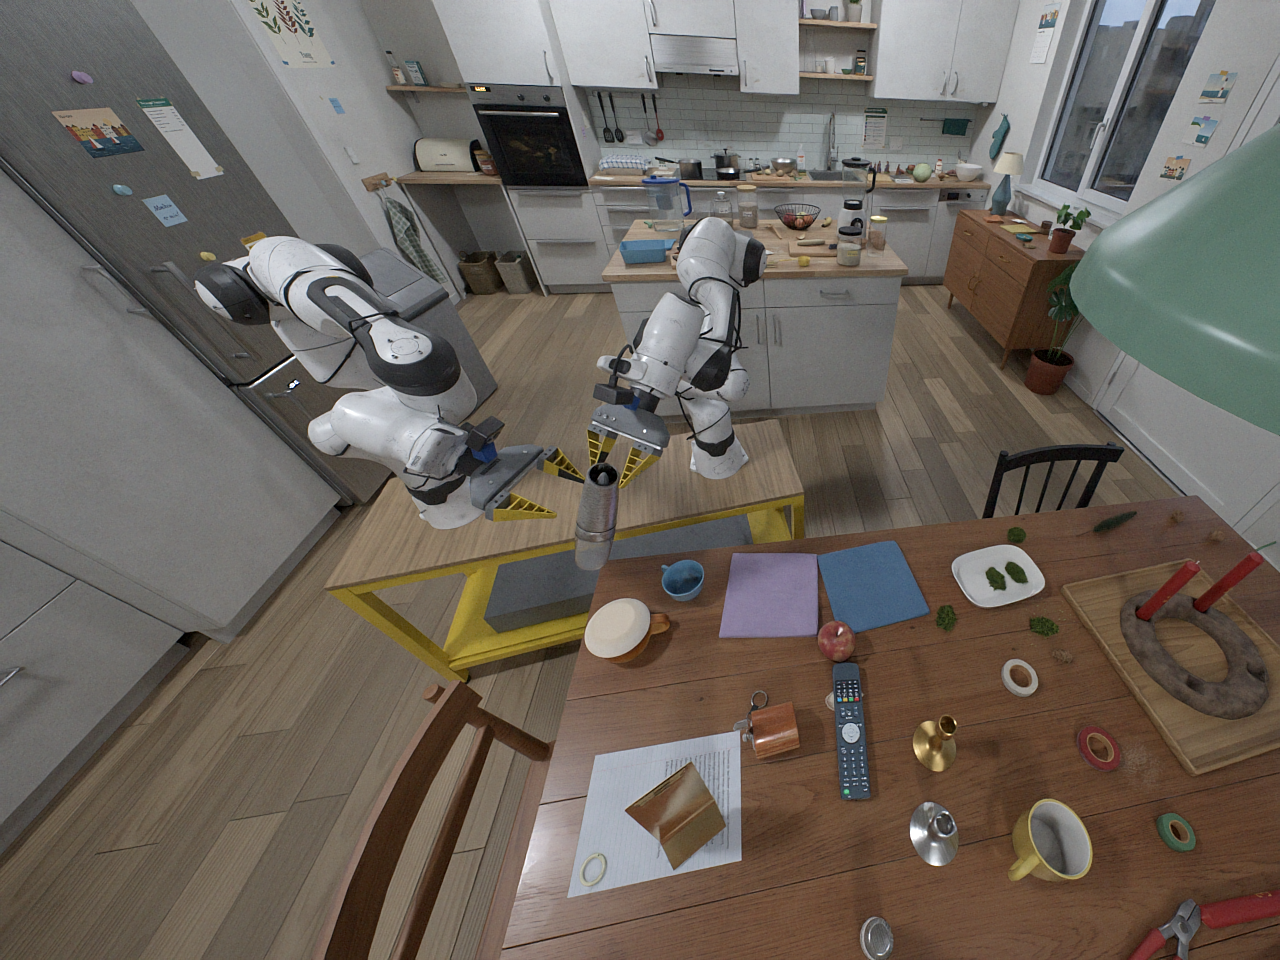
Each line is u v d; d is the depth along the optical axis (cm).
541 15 274.5
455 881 112.5
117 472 126.7
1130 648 89.1
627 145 369.0
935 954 57.9
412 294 218.6
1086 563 105.6
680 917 59.5
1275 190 23.1
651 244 209.7
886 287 217.2
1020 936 59.4
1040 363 282.9
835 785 71.1
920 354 331.3
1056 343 304.1
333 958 52.9
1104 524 113.3
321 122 261.2
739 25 308.3
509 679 149.1
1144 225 29.2
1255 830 68.8
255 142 280.5
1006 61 346.5
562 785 69.7
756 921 59.5
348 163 277.0
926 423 266.7
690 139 373.5
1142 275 26.4
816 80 361.2
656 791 53.1
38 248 115.8
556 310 363.8
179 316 139.4
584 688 80.5
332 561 180.3
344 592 108.1
